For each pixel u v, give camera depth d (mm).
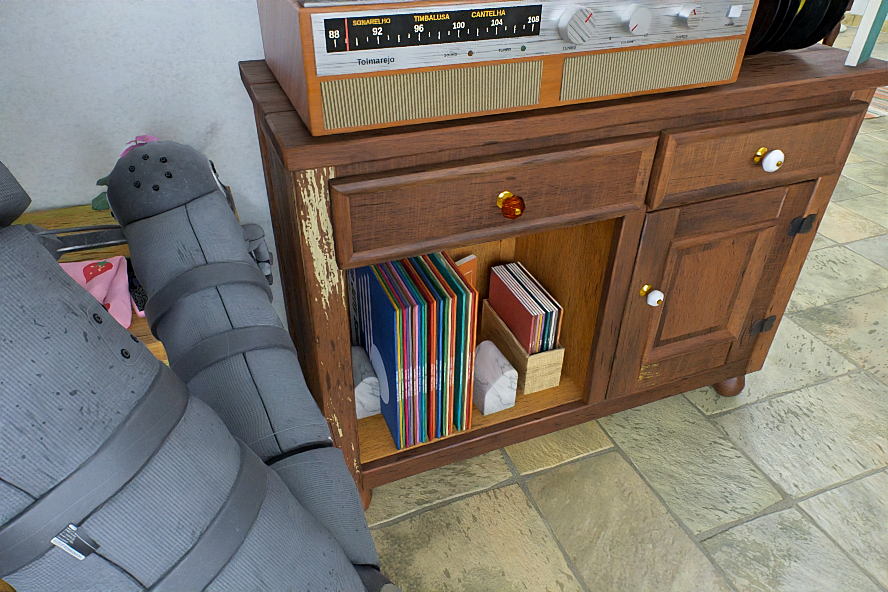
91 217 1023
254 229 573
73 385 211
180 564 226
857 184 2453
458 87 761
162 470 226
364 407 1202
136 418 220
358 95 721
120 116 1028
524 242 1390
